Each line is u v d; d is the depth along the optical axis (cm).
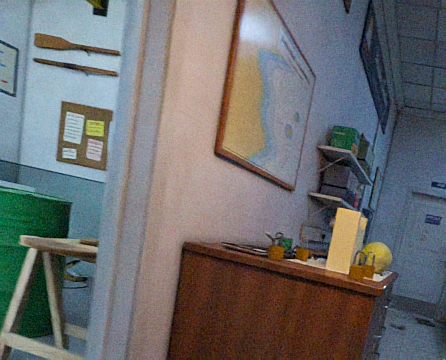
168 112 122.3
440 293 671.5
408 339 478.7
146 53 117.8
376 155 536.7
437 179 639.5
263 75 173.4
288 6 185.3
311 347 144.3
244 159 175.0
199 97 137.4
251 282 145.4
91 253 168.2
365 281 147.8
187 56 126.5
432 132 632.0
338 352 142.8
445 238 659.0
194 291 149.9
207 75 138.8
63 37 400.0
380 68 414.5
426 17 381.2
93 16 391.6
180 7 116.5
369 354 183.9
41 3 399.6
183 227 146.6
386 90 480.5
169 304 149.7
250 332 147.9
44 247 159.2
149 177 123.0
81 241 183.0
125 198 124.9
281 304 144.4
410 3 366.5
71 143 411.5
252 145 179.1
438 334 553.8
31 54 408.6
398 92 567.9
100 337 131.4
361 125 400.5
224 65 147.2
